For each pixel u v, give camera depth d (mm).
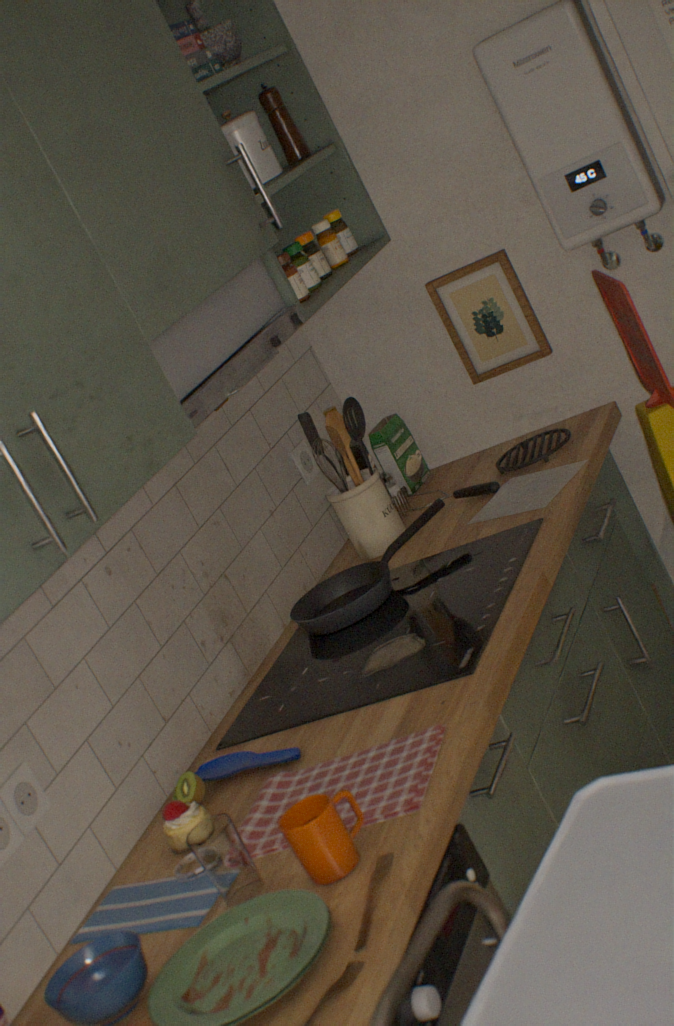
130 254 2416
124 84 2570
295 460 3365
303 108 3368
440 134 3323
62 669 2479
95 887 2385
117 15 2624
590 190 3172
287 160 3353
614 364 3425
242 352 2691
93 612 2594
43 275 2195
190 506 2957
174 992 1957
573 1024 1439
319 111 3359
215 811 2465
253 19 3317
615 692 2975
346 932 1934
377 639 2794
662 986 1427
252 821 2324
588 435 3317
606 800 1770
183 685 2752
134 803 2530
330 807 2055
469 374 3519
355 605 2905
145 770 2582
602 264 3330
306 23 3309
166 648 2743
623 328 2872
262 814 2341
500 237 3380
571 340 3432
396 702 2510
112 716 2551
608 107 3092
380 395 3636
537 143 3166
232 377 2630
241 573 3040
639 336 2745
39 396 2096
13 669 2379
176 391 2502
